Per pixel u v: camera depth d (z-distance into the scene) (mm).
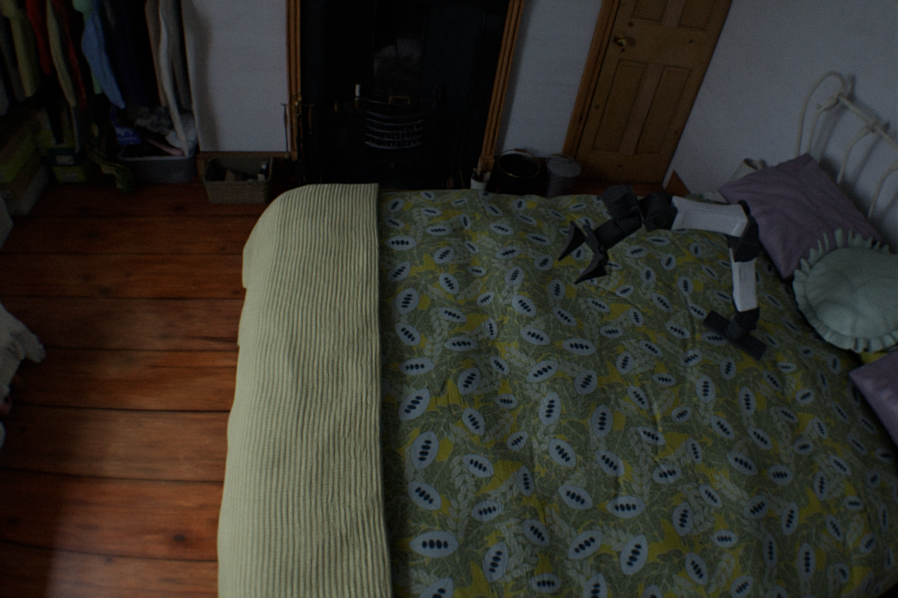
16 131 2219
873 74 1936
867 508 1187
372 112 2821
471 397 1279
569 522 1095
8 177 2201
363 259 1529
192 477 1670
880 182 1739
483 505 1090
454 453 1163
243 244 2545
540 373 1359
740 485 1182
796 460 1265
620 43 2785
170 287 2261
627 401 1339
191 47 2391
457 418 1229
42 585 1226
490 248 1689
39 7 1952
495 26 2648
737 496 1164
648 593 1003
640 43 2876
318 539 956
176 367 1977
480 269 1623
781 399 1409
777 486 1206
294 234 1595
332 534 968
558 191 3165
